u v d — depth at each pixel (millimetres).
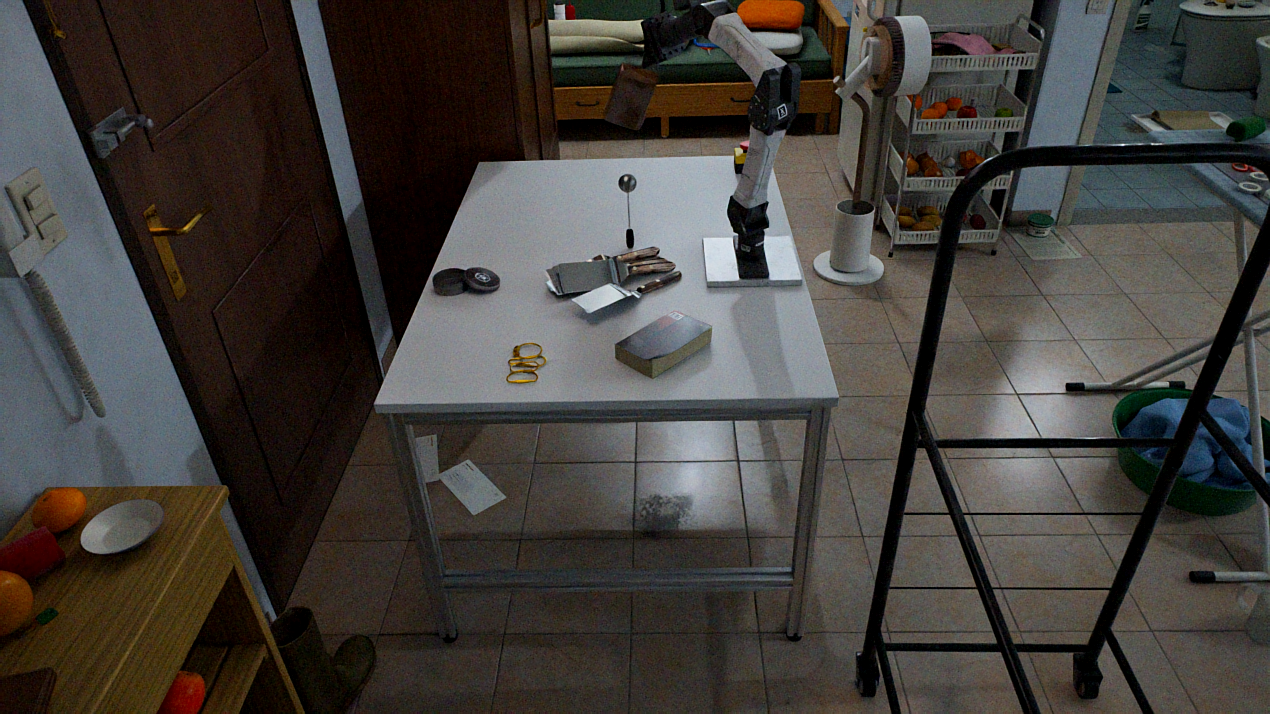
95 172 1485
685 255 2120
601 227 2263
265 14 2143
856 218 3330
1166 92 5168
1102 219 3825
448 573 1989
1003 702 1913
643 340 1748
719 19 1813
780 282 1976
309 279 2384
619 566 2274
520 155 2721
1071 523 2344
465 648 2079
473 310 1940
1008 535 2318
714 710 1921
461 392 1687
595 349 1794
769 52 1790
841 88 3095
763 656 2032
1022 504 2409
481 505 2478
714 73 4619
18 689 1022
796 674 1989
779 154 4575
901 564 2246
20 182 1305
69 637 1103
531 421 1695
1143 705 1663
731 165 2576
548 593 2208
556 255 2143
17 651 1088
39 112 1359
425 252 2922
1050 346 3034
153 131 1651
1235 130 2268
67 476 1409
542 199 2421
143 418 1616
